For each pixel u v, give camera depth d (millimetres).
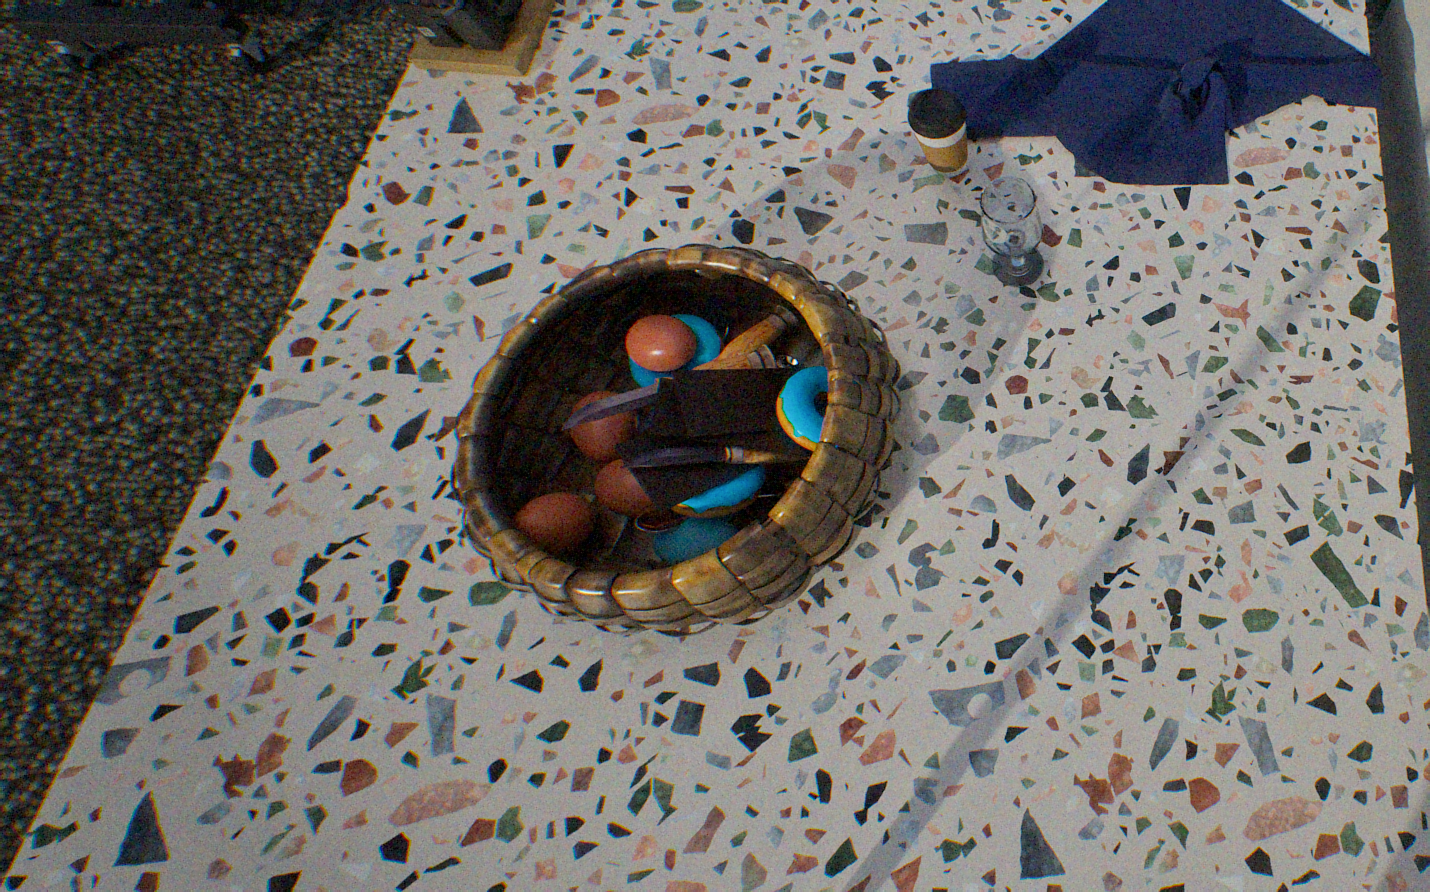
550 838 696
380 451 809
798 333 889
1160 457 872
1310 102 1079
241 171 1892
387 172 929
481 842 691
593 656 753
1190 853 730
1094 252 963
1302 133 1058
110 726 702
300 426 812
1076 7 1111
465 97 977
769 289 875
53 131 1894
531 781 711
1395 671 805
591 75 1004
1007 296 932
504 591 768
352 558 769
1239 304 952
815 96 1018
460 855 686
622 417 794
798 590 737
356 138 1950
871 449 766
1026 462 858
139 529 1579
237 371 1713
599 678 746
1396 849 744
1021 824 728
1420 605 832
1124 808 740
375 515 785
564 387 827
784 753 735
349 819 690
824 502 727
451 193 926
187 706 712
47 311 1730
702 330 837
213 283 1783
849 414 749
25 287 1746
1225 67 1077
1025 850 721
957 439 861
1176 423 888
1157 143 1011
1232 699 783
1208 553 836
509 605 764
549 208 928
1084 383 898
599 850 695
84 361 1695
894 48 1058
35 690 1463
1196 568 829
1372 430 903
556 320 761
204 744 702
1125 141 1019
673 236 927
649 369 800
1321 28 1129
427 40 983
